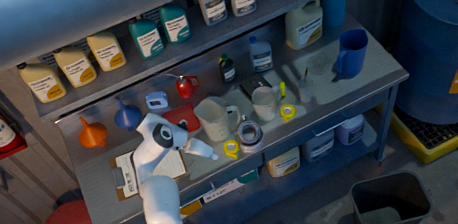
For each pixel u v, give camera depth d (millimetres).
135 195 2215
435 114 3034
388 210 2969
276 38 2668
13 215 2916
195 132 2375
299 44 2564
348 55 2353
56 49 1945
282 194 2899
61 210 2753
